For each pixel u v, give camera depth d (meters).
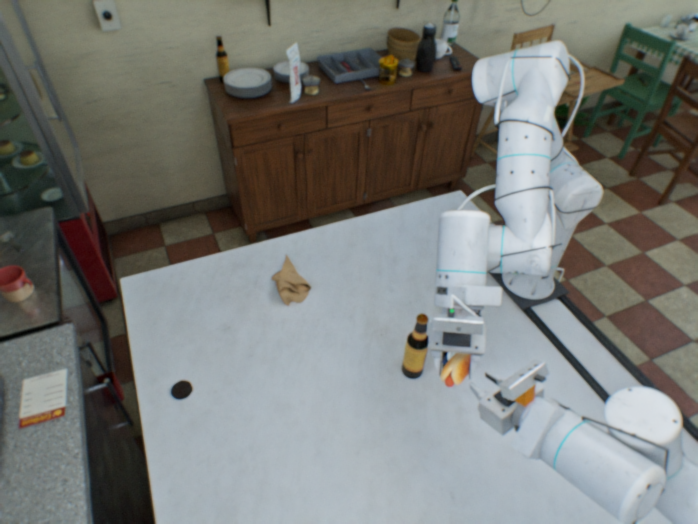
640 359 2.509
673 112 3.721
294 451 1.209
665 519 1.117
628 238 3.162
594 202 1.296
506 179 1.015
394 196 3.433
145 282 1.594
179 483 1.151
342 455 1.204
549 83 1.007
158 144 2.844
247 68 2.635
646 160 3.806
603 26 3.647
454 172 3.327
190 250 3.011
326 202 3.031
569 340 1.462
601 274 2.930
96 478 1.255
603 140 4.004
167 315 1.500
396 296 1.571
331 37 2.846
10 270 1.574
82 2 2.260
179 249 3.016
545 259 0.982
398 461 1.196
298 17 2.695
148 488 1.875
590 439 0.762
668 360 2.508
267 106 2.488
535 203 0.993
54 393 1.310
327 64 2.850
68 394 1.312
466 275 0.943
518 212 0.999
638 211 3.360
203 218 3.227
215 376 1.353
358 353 1.415
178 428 1.246
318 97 2.567
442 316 0.912
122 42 2.430
